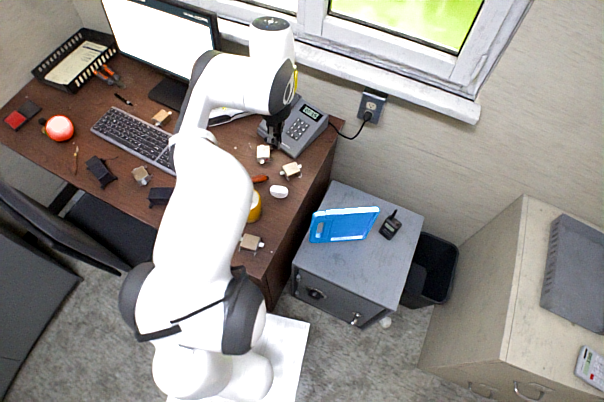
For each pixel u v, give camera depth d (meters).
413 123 1.151
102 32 1.413
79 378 1.390
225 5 1.111
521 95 0.884
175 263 0.382
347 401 1.413
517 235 1.086
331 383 1.449
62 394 1.345
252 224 1.037
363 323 1.455
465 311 1.247
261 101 0.557
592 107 0.803
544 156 1.006
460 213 1.442
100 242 1.264
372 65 1.037
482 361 0.962
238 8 1.100
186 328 0.420
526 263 1.027
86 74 1.307
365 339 1.551
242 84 0.547
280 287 1.495
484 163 1.151
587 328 0.910
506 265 1.078
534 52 0.773
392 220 1.137
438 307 1.567
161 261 0.389
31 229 0.838
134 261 1.234
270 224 1.039
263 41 0.551
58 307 1.536
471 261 1.404
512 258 1.056
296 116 1.194
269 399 0.960
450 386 1.452
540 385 0.925
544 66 0.788
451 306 1.411
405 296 1.474
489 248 1.274
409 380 1.464
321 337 1.549
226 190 0.427
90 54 1.416
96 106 1.264
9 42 1.182
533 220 1.108
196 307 0.421
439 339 1.378
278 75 0.550
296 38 1.090
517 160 1.071
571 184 1.038
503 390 1.185
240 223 0.441
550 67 0.782
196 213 0.402
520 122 0.954
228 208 0.422
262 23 0.558
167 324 0.422
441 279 1.499
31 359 1.406
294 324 1.075
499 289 1.056
